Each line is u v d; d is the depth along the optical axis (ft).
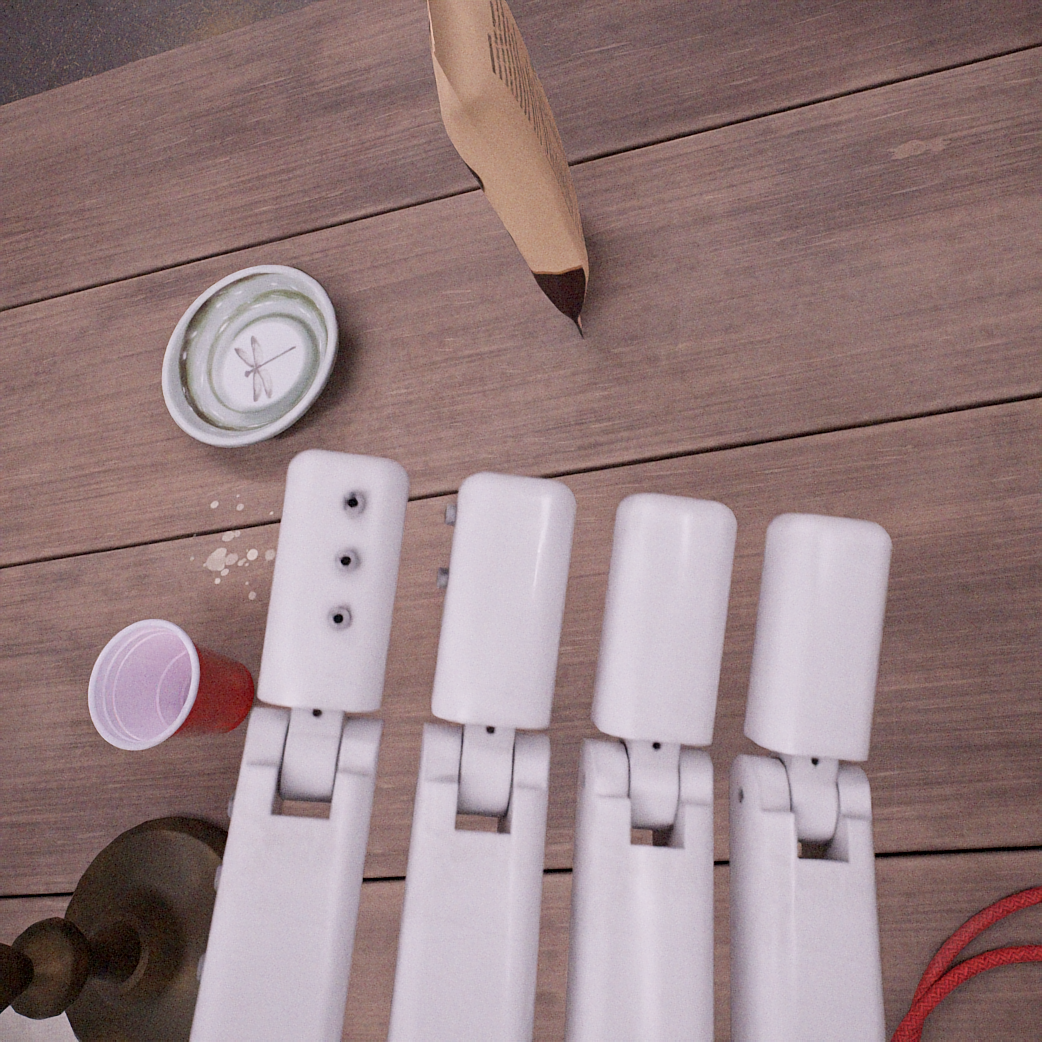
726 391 1.271
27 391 1.676
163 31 5.903
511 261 1.445
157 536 1.489
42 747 1.427
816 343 1.253
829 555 0.362
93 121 1.852
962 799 1.035
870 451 1.185
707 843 0.347
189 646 1.195
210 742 1.342
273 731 0.342
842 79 1.366
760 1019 0.332
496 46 0.951
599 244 1.406
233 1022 0.301
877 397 1.205
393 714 1.270
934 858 1.029
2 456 1.644
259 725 0.343
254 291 1.519
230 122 1.732
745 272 1.318
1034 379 1.153
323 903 0.318
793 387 1.244
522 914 0.327
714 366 1.287
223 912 0.314
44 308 1.729
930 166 1.283
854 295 1.258
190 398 1.491
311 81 1.701
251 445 1.486
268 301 1.520
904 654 1.099
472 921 0.323
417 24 1.664
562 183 1.128
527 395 1.362
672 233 1.373
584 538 1.266
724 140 1.396
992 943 0.987
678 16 1.493
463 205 1.507
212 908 1.212
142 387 1.595
